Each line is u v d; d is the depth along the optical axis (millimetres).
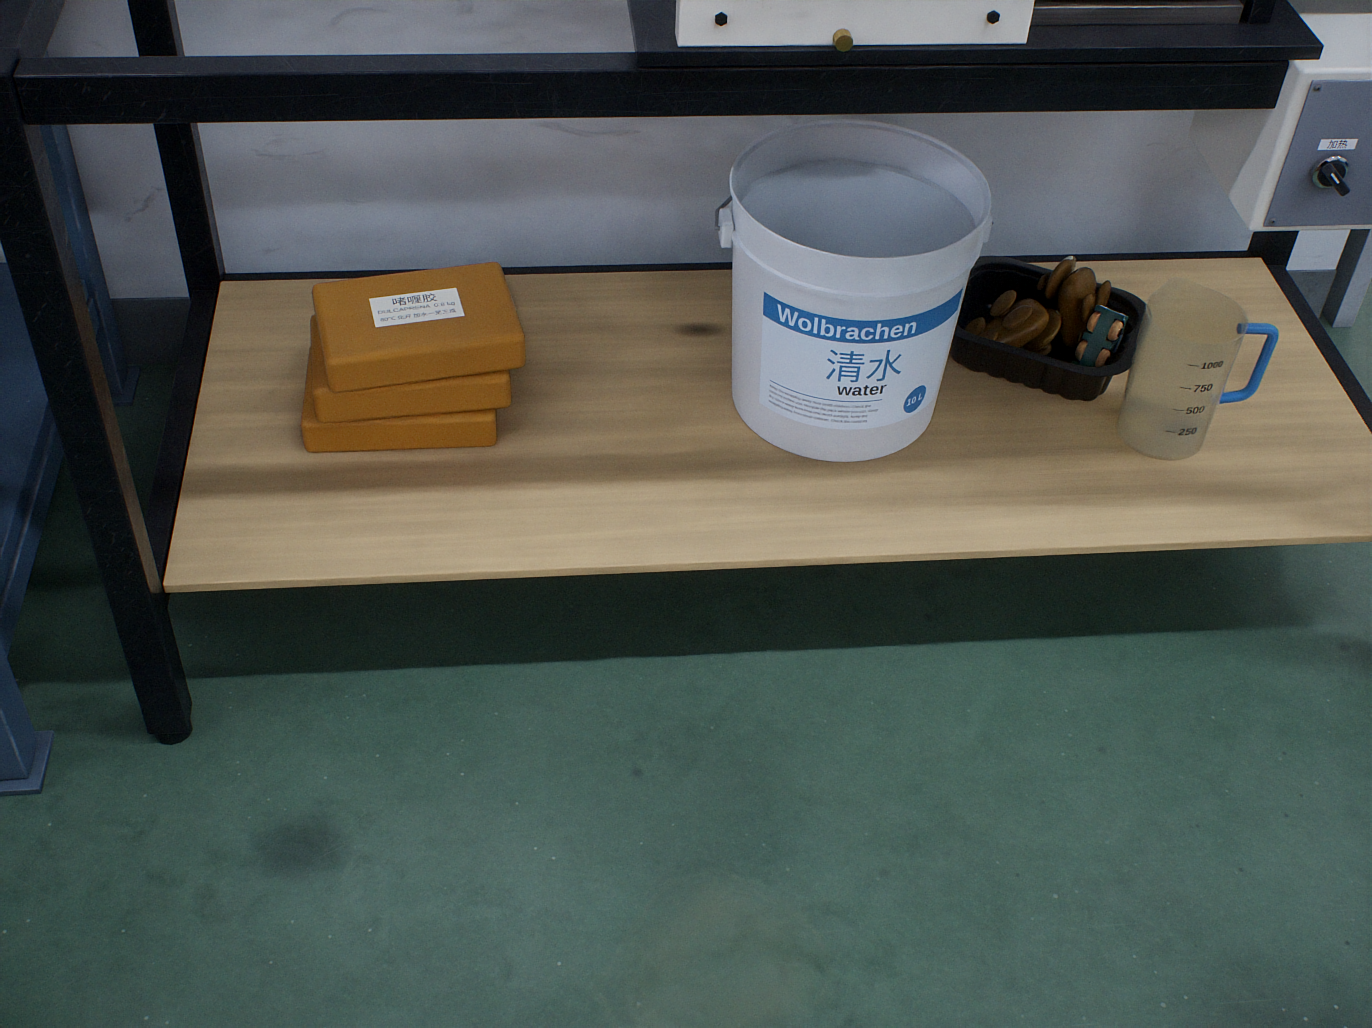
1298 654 1785
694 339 1843
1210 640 1795
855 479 1678
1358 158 1262
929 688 1726
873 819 1597
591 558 1576
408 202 1954
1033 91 1217
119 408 2006
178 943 1463
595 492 1646
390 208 1957
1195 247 2122
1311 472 1718
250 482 1635
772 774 1632
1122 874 1562
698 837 1572
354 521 1600
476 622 1768
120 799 1576
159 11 1655
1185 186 2054
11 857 1522
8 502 1609
